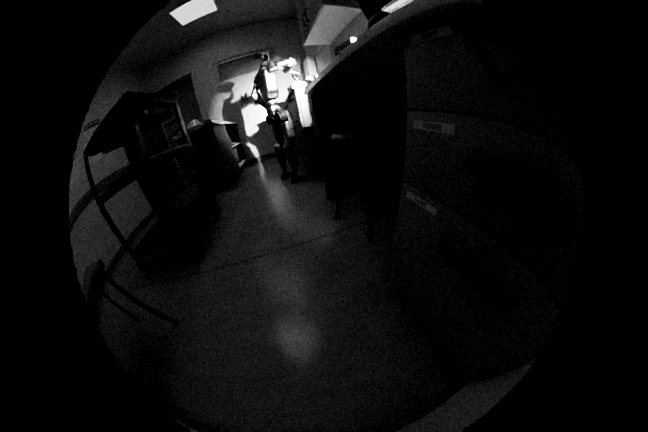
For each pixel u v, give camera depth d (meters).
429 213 0.248
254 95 1.141
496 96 0.080
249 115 2.321
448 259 0.184
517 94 0.054
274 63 0.897
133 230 1.120
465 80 0.105
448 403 0.106
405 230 0.333
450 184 0.189
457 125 0.146
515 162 0.088
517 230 0.099
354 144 0.529
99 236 0.518
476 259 0.164
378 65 0.335
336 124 0.866
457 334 0.198
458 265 0.167
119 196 0.930
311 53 1.753
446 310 0.233
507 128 0.085
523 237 0.090
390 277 0.466
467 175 0.157
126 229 0.999
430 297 0.283
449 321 0.224
